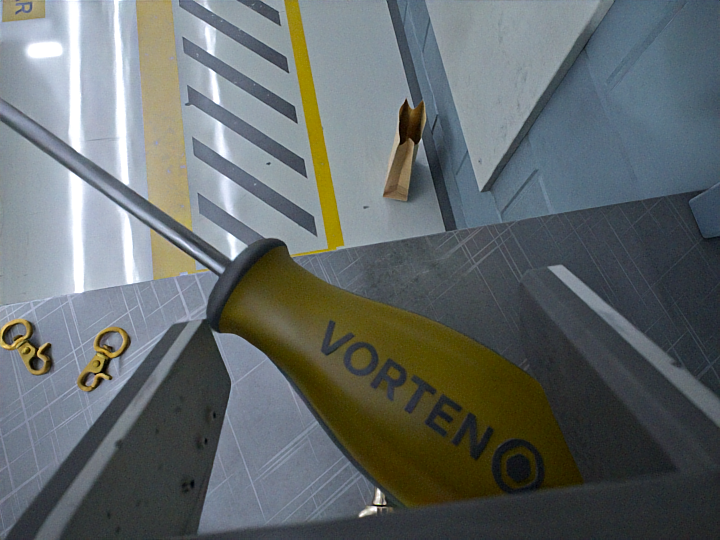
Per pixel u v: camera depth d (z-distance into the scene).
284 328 0.091
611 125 0.574
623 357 0.063
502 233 0.408
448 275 0.394
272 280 0.094
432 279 0.392
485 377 0.085
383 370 0.084
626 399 0.058
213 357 0.099
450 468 0.079
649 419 0.054
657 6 0.473
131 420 0.067
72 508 0.053
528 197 0.822
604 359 0.064
